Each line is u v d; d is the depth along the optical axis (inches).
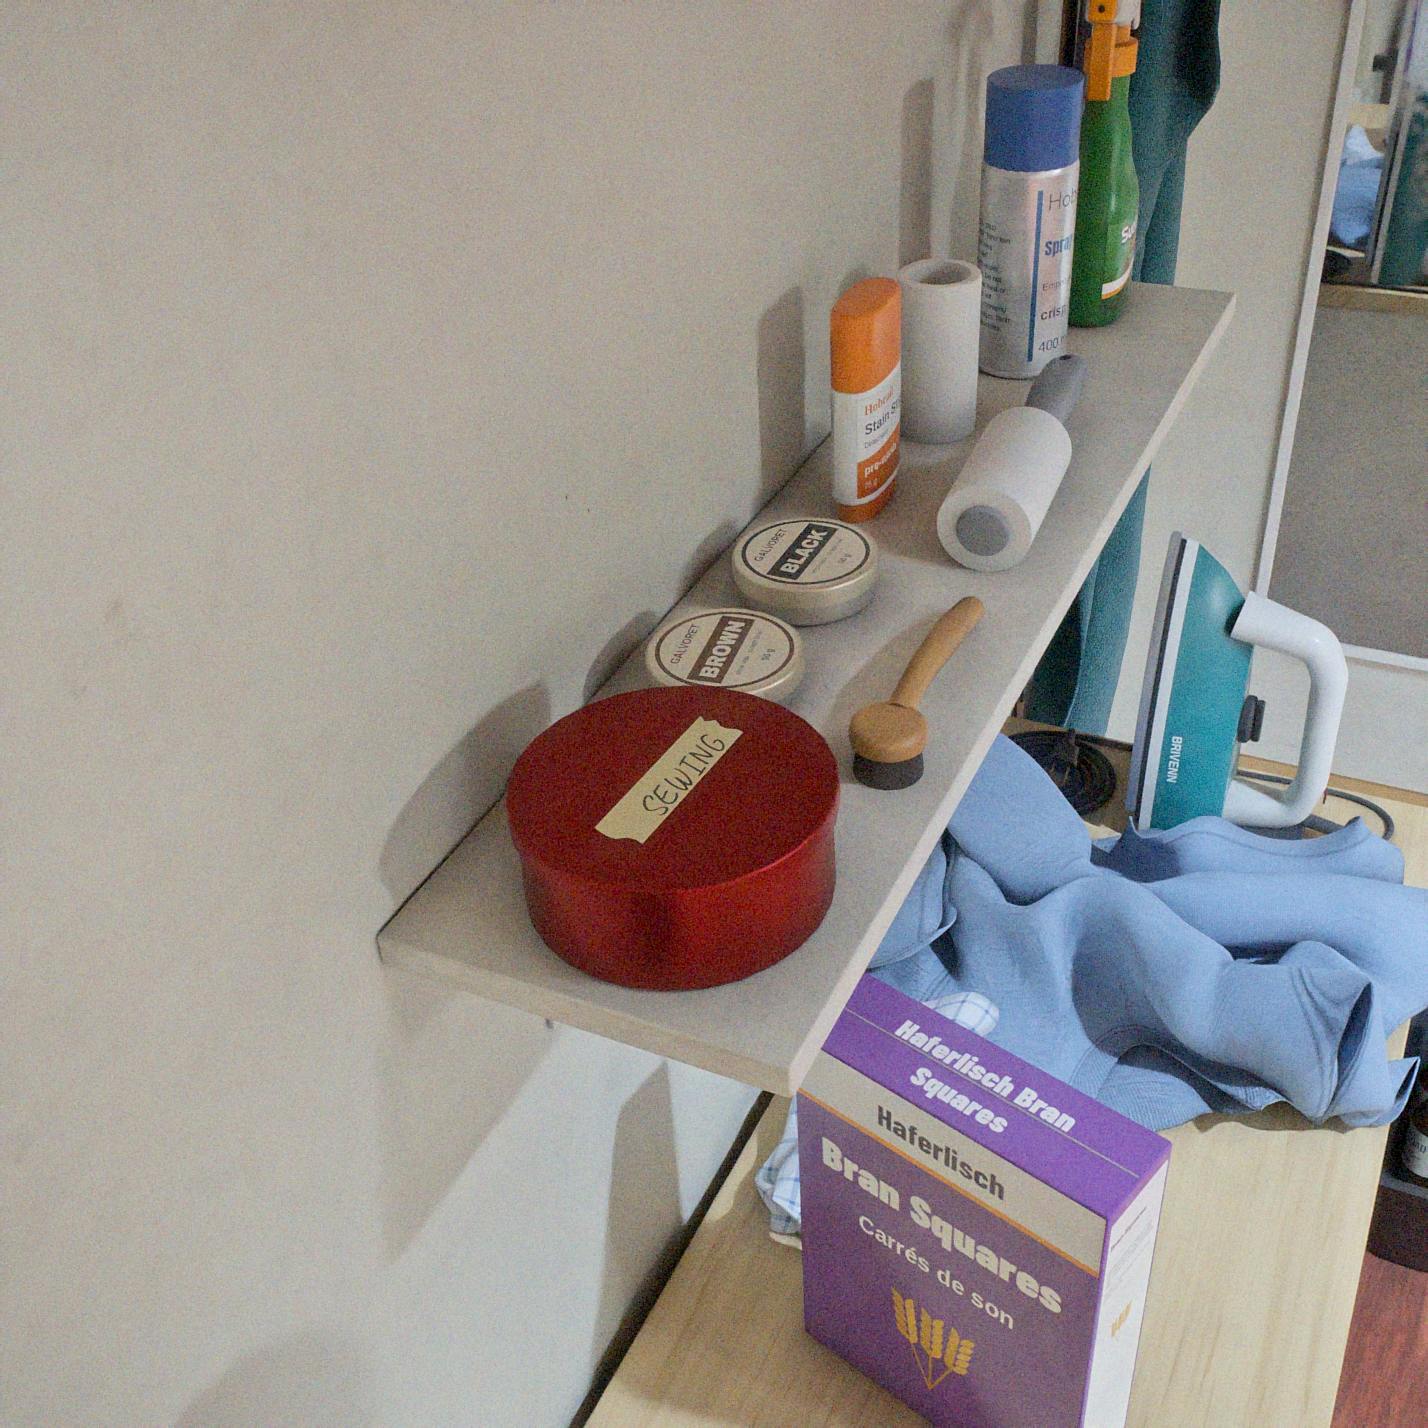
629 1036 25.47
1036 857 49.58
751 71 32.73
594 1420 39.04
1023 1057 46.23
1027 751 58.67
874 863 27.77
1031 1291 32.97
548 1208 35.87
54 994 20.72
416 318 24.48
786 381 37.81
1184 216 70.65
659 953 25.09
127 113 18.69
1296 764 83.29
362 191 22.72
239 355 21.22
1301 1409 38.24
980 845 50.43
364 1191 28.65
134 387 19.70
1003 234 40.65
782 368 37.43
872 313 34.39
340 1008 26.70
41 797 19.79
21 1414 21.88
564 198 27.48
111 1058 21.95
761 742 26.99
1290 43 65.11
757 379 36.30
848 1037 34.13
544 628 30.06
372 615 25.12
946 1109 32.44
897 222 42.13
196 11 19.29
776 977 25.73
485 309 26.08
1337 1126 44.75
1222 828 50.69
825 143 36.85
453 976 26.68
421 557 25.97
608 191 28.72
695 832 25.23
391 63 22.69
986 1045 33.73
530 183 26.45
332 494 23.59
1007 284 41.30
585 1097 36.37
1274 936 48.04
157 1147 23.23
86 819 20.55
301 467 22.83
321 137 21.73
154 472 20.31
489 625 28.29
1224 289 71.62
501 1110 32.77
